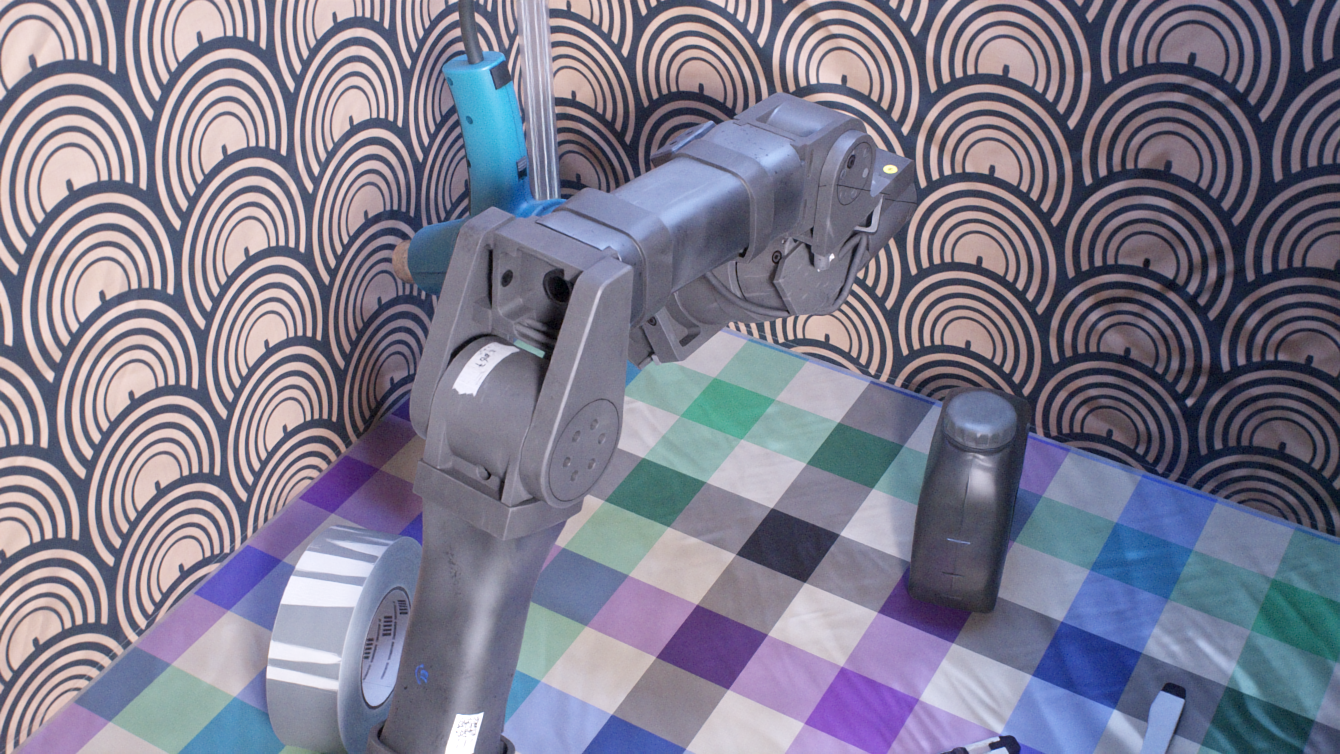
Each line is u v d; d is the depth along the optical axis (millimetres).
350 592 1032
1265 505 1278
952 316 1331
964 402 1143
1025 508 1289
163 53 1035
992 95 1197
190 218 1104
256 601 1225
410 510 1297
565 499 798
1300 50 1064
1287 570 1236
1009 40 1165
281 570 1249
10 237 977
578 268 767
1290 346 1188
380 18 1211
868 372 1413
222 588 1236
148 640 1197
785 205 900
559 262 773
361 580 1037
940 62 1204
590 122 1416
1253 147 1117
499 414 782
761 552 1256
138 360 1105
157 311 1105
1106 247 1220
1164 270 1206
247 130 1125
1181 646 1180
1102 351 1275
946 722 1131
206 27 1060
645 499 1303
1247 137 1115
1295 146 1102
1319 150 1095
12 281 989
